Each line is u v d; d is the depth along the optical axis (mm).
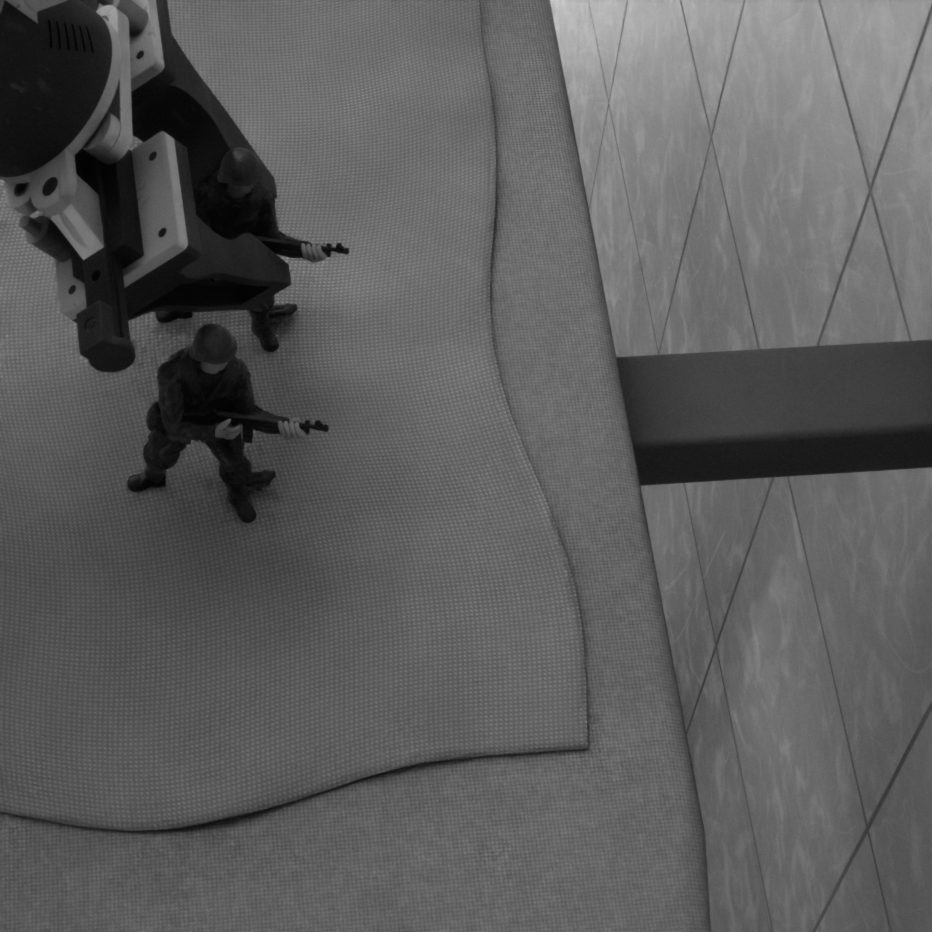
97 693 730
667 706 744
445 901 702
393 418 793
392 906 700
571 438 795
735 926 1322
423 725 731
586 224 848
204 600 750
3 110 657
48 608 745
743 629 1262
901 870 1008
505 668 745
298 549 763
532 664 746
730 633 1293
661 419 846
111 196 684
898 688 997
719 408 850
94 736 722
